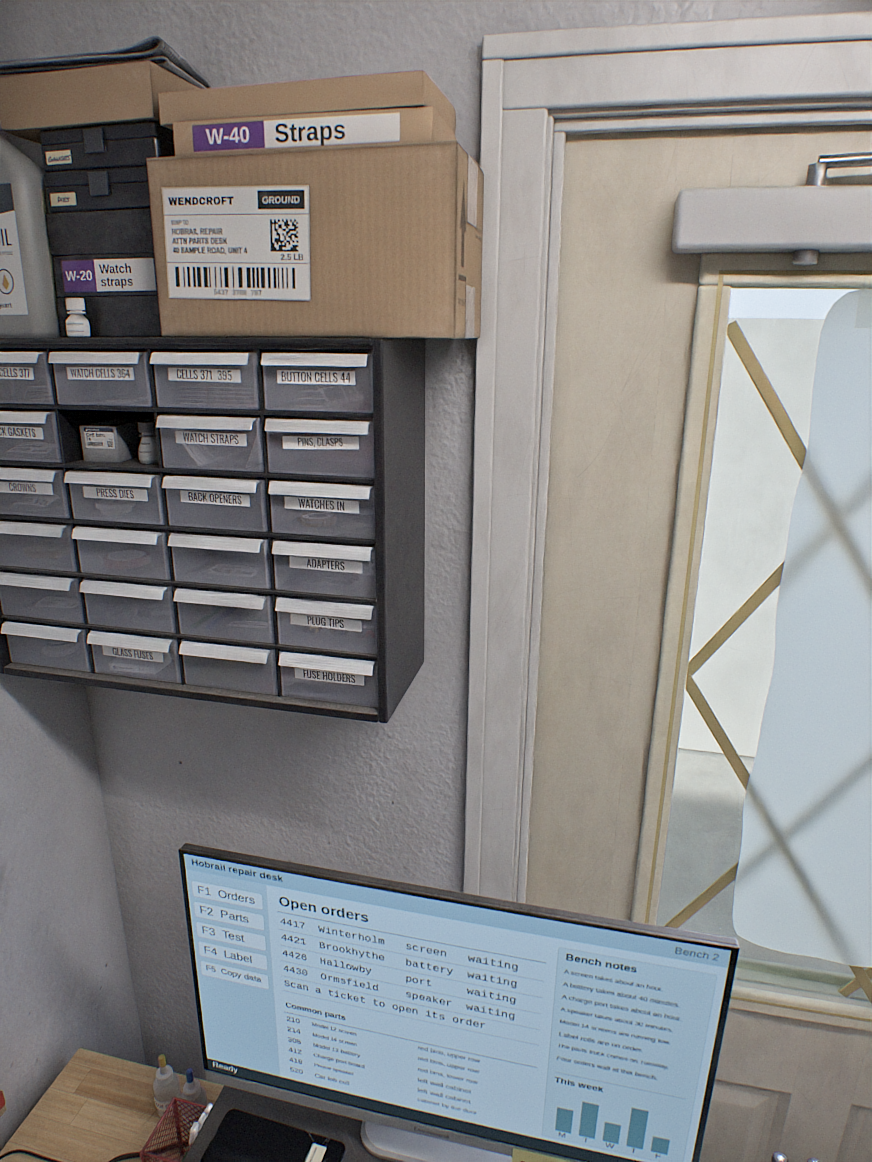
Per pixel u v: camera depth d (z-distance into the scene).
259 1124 0.840
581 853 1.045
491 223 0.790
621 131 0.772
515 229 0.791
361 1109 0.788
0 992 0.993
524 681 0.956
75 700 1.105
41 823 1.052
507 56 0.741
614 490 0.889
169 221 0.721
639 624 0.930
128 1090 1.052
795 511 0.849
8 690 0.974
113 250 0.776
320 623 0.817
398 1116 0.779
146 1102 1.036
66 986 1.126
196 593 0.834
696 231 0.741
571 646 0.959
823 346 0.793
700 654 0.935
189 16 0.813
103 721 1.137
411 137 0.662
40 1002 1.072
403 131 0.662
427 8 0.759
